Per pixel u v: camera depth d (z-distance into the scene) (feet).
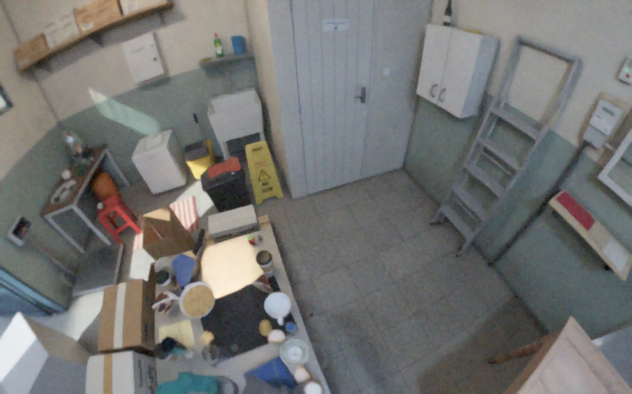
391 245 6.288
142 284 2.830
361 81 5.776
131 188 8.858
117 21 4.586
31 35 3.666
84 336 4.102
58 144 5.873
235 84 8.089
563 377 1.477
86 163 6.145
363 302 5.153
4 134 3.361
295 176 7.190
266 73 6.072
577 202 2.822
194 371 1.994
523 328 3.918
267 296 2.709
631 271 1.776
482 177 4.707
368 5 4.417
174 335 2.290
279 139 7.017
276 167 9.217
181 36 6.352
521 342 3.687
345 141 6.966
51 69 4.737
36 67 4.364
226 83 8.113
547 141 3.275
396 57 5.582
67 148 5.684
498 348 3.758
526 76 3.277
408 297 5.118
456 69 4.265
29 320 2.669
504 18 3.160
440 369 3.746
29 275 3.575
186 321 2.439
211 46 6.995
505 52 3.509
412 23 5.000
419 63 5.916
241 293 2.740
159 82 7.049
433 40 4.525
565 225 3.166
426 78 5.248
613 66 1.620
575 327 1.874
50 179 5.284
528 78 3.251
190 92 7.785
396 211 7.199
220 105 8.217
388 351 4.231
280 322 2.286
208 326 2.405
